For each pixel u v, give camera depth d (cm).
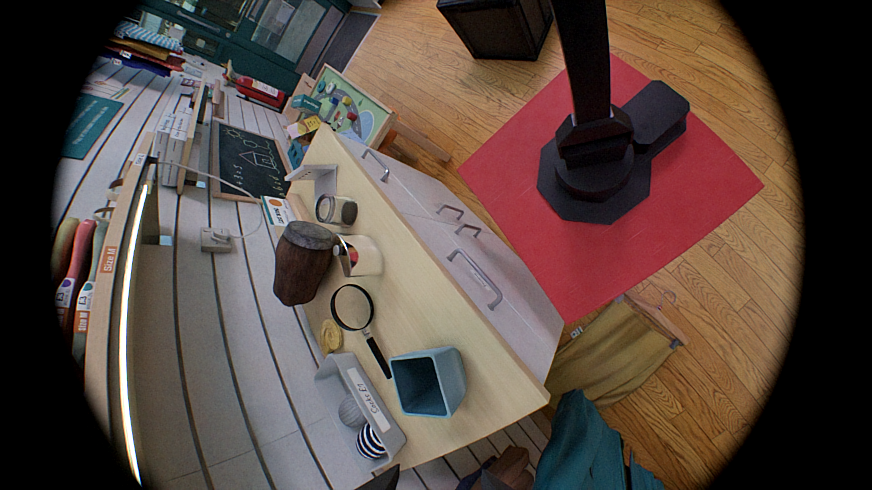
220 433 32.4
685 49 65.4
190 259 53.1
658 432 65.0
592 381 82.4
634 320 76.4
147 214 43.7
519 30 88.9
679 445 59.1
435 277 40.0
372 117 97.5
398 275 44.8
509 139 50.6
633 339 75.7
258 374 45.6
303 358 55.6
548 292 44.0
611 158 31.2
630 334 76.6
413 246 43.2
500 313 43.8
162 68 91.3
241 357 45.8
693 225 30.3
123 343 18.3
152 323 36.8
